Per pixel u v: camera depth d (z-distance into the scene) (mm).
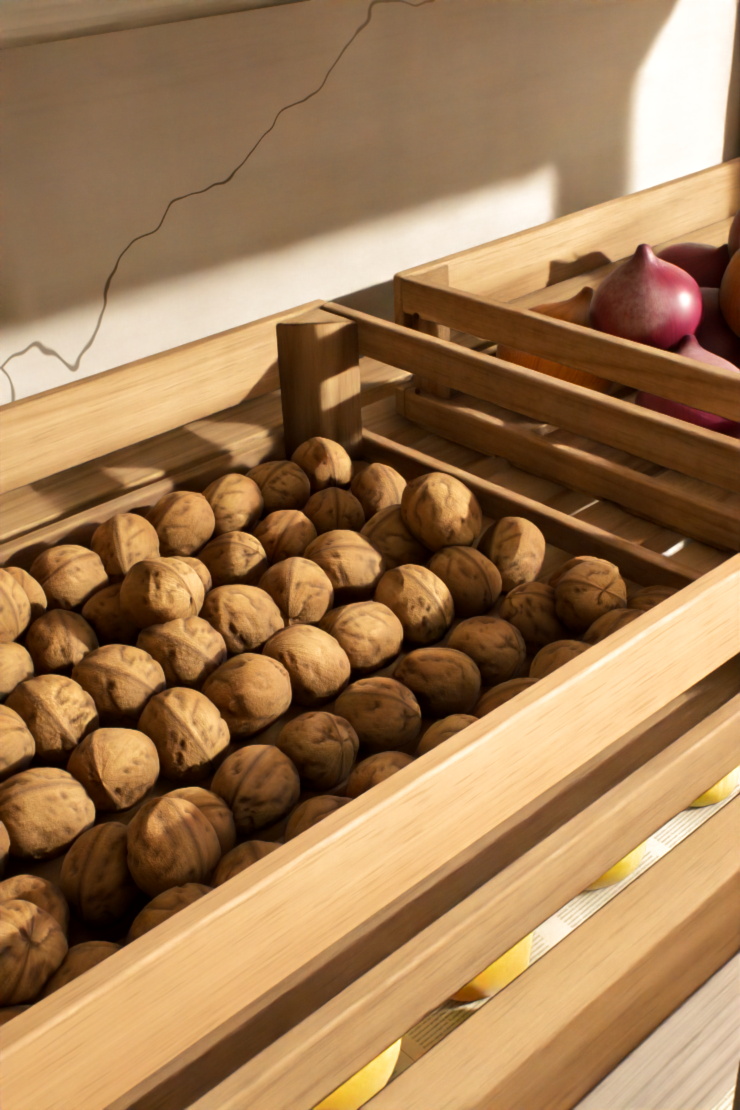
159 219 733
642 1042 357
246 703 479
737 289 688
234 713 481
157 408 634
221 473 678
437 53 831
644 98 991
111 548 581
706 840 453
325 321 666
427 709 496
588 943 415
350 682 529
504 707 376
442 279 717
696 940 414
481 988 769
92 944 372
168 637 511
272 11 735
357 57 788
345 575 557
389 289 877
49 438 598
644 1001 394
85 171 690
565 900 447
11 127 654
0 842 421
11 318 691
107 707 492
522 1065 376
